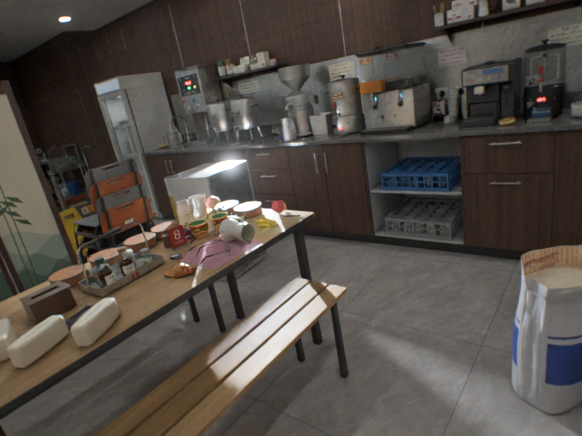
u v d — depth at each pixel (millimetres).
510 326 2001
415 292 2455
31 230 2519
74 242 3745
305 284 1902
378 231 3175
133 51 5144
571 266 1558
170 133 4394
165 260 1669
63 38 6092
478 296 2295
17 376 1053
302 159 3301
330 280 2794
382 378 1824
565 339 1367
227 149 3782
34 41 6298
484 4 2533
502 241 2542
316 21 3431
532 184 2315
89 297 1451
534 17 2499
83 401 2038
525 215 2400
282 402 1794
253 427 1688
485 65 2433
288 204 3589
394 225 3051
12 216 2460
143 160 4815
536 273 1539
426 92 2929
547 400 1469
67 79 6481
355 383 1825
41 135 7969
